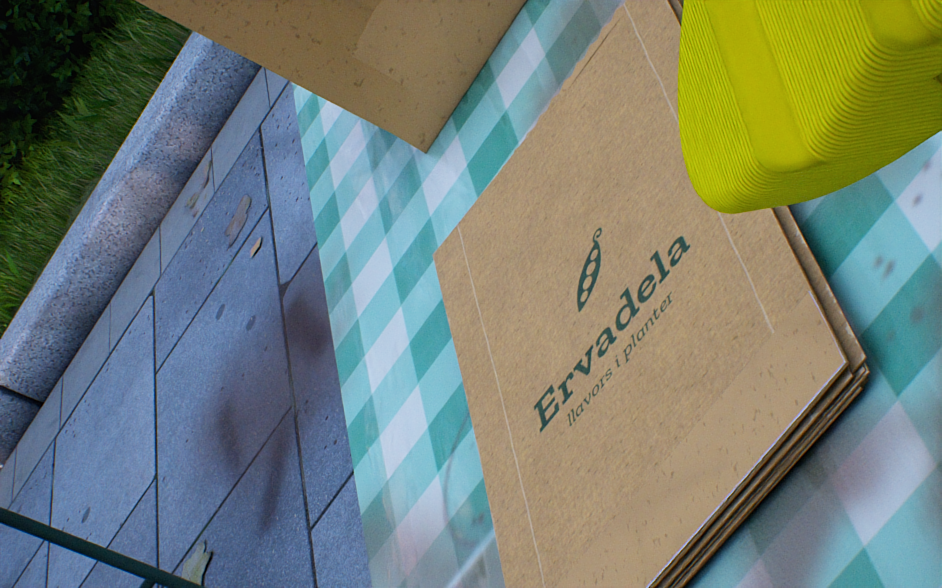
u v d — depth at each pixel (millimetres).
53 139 4610
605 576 463
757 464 430
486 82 688
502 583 523
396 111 701
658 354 488
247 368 3049
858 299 438
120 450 3444
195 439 3118
